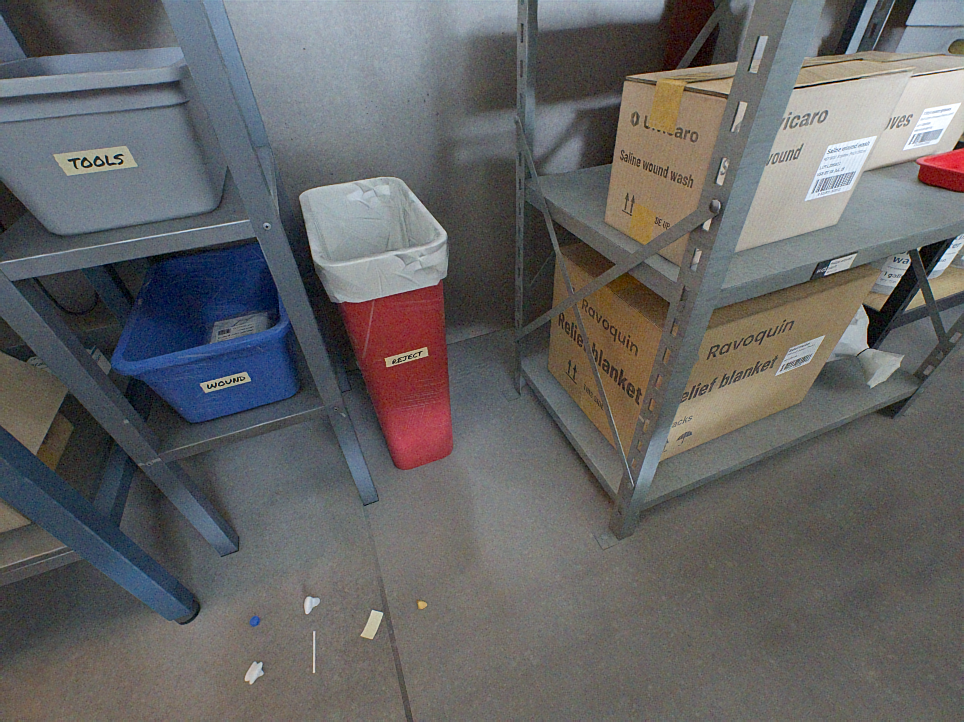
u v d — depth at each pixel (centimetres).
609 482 91.8
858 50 105.0
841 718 70.3
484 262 136.7
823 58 61.4
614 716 71.7
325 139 100.9
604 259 92.2
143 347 75.7
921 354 136.2
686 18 105.2
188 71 50.9
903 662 75.7
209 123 66.7
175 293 95.2
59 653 82.5
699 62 109.5
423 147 109.9
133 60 74.0
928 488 100.9
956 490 100.2
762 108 41.2
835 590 85.0
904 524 94.5
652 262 62.1
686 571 88.9
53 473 60.2
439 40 97.8
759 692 73.3
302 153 100.8
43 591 91.5
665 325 61.2
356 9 89.4
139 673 79.4
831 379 112.5
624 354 84.3
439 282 80.2
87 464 76.1
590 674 76.2
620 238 68.5
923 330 145.2
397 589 88.6
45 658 81.9
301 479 110.2
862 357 104.3
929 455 107.7
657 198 60.8
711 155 51.1
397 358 86.2
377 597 87.6
